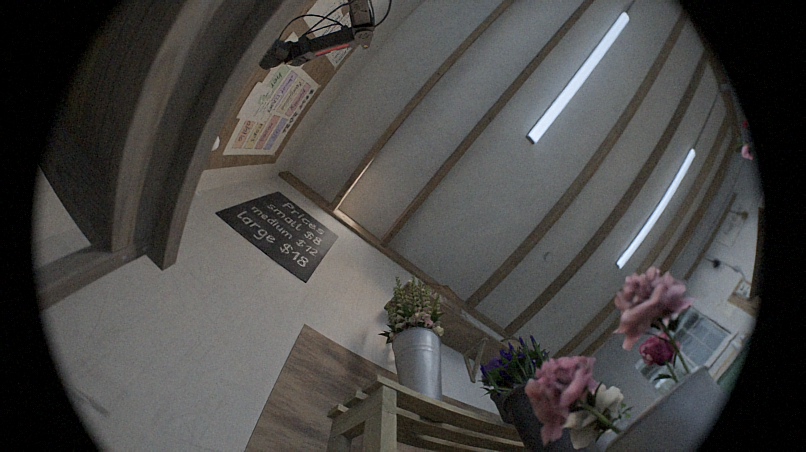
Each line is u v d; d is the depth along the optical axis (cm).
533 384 28.3
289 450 45.2
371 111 191.4
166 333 45.6
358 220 225.5
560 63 170.0
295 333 82.7
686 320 263.7
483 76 179.5
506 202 220.3
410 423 51.8
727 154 177.4
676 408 12.2
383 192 216.6
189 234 77.2
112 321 34.3
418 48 171.4
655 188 211.1
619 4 133.4
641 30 141.2
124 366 30.5
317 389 68.3
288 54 57.1
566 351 285.9
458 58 172.7
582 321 280.0
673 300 18.3
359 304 128.9
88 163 22.0
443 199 219.3
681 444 9.4
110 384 25.1
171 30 11.9
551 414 23.7
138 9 14.8
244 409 47.1
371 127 196.3
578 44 160.3
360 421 41.6
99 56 16.1
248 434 42.3
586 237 234.1
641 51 151.8
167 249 29.4
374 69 178.1
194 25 13.7
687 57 140.4
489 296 257.5
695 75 144.0
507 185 214.5
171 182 25.4
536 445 39.4
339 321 106.3
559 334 285.8
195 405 38.4
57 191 15.8
